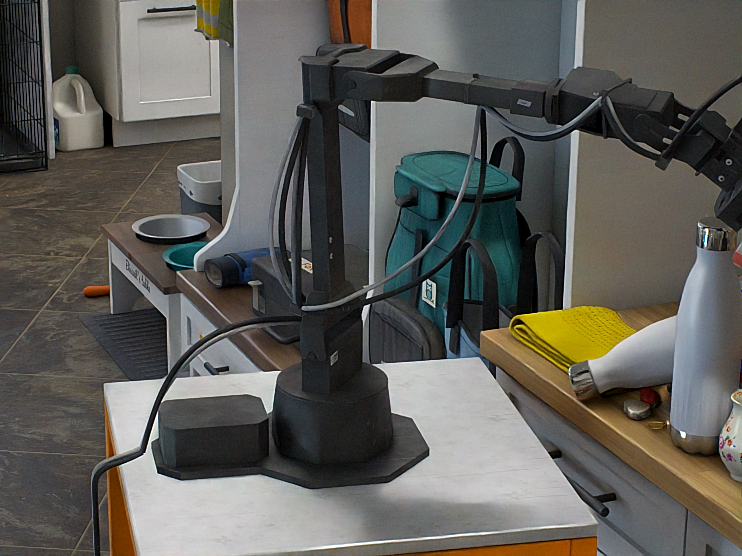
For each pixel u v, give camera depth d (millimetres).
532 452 2130
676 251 2542
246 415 2082
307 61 1953
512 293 2846
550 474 2076
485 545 1949
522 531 1953
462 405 2252
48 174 5894
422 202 2865
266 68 3581
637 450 2100
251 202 3655
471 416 2222
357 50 2002
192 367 3716
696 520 2049
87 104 6168
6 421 4120
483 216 2819
